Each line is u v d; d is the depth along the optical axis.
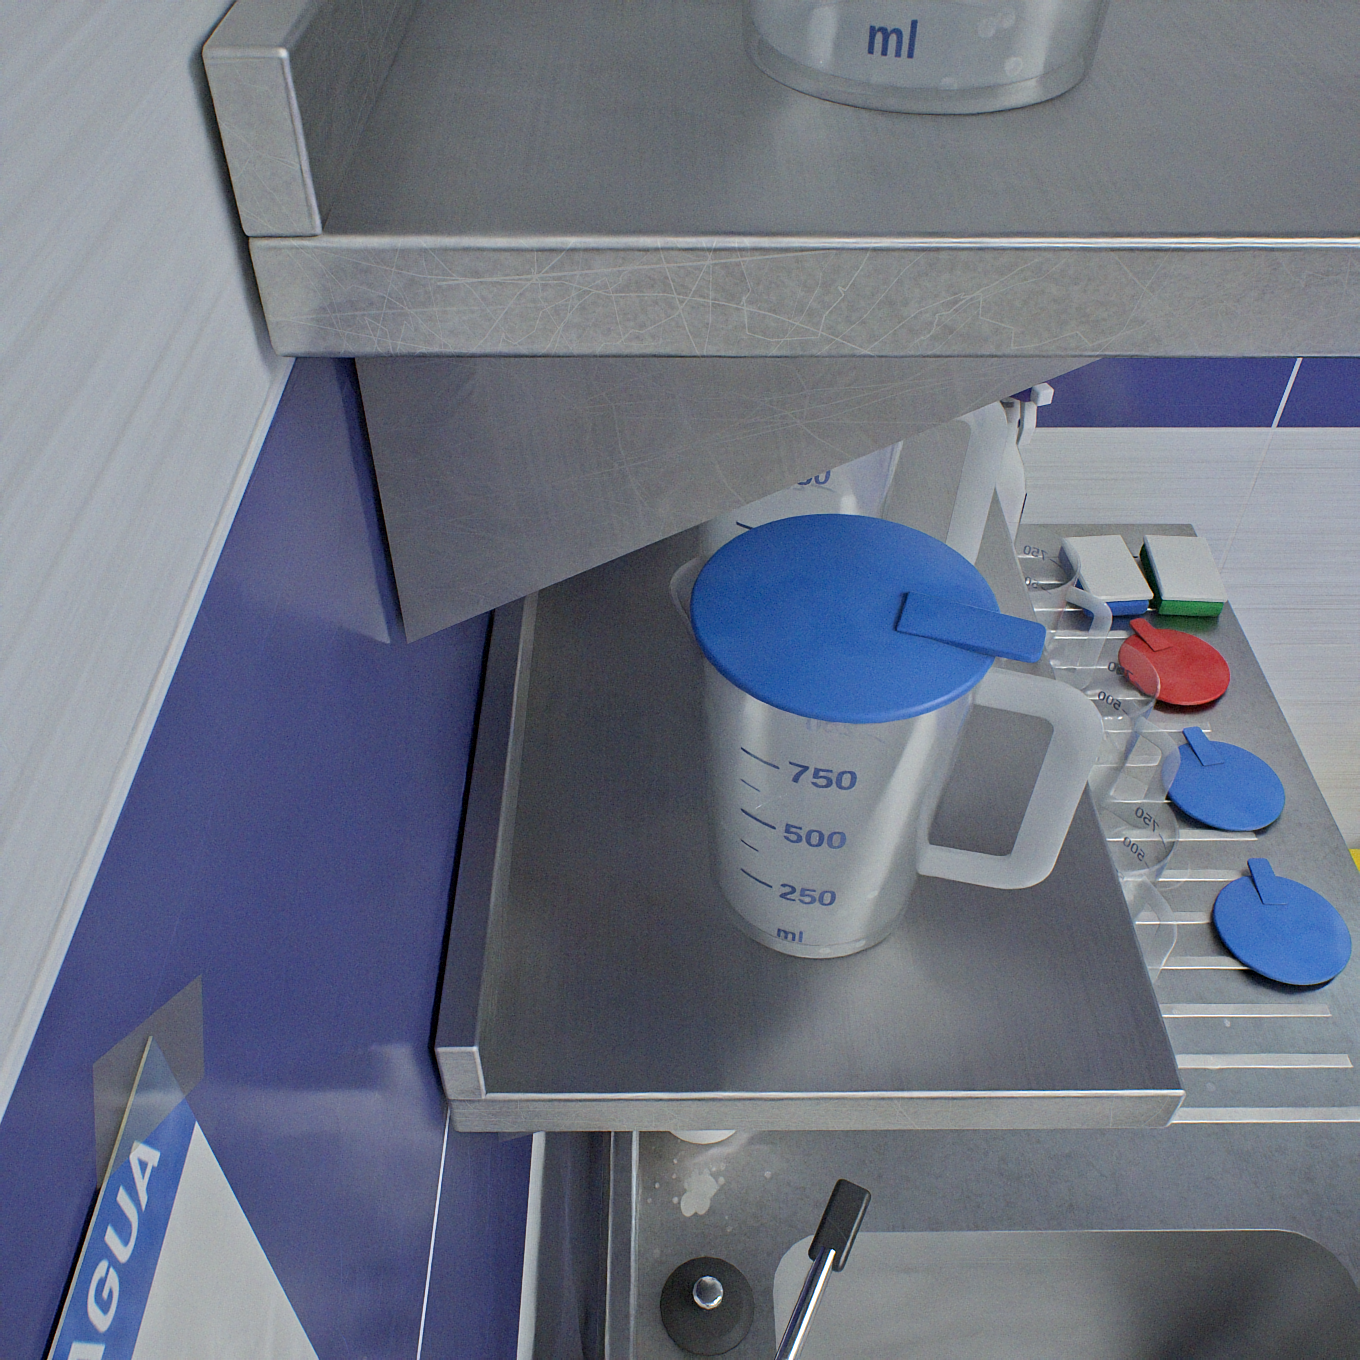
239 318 0.264
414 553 0.397
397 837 0.420
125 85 0.208
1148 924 1.107
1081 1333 1.040
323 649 0.329
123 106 0.207
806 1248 0.928
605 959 0.537
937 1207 0.931
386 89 0.312
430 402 0.360
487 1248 0.634
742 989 0.527
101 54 0.199
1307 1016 1.044
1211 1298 0.998
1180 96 0.311
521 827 0.587
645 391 0.358
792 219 0.262
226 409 0.256
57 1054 0.184
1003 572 0.719
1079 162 0.283
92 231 0.196
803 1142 0.965
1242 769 1.218
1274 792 1.200
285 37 0.236
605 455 0.373
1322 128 0.298
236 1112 0.261
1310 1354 0.952
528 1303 0.827
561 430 0.367
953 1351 1.062
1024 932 0.548
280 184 0.248
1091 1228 0.921
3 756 0.169
